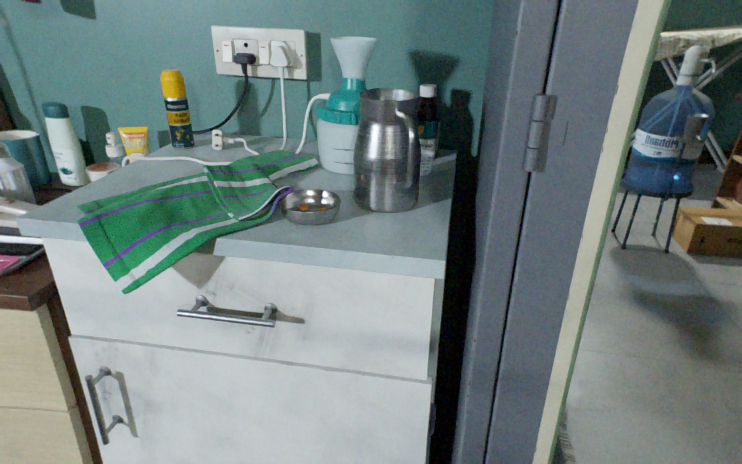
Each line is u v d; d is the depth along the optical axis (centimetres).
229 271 63.9
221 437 77.9
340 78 95.1
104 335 72.7
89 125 109.2
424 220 65.9
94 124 108.9
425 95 85.4
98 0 97.3
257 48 92.1
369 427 71.3
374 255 57.3
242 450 78.3
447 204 71.0
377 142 63.7
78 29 100.5
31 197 96.3
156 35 98.1
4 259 77.3
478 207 65.7
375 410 69.8
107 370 75.4
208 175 71.2
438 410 126.5
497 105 49.2
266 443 76.6
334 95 79.1
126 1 96.4
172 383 74.6
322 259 58.9
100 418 75.6
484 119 74.3
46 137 112.4
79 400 82.7
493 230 45.3
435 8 87.0
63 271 68.8
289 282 63.0
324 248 58.3
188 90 101.7
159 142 108.0
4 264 76.1
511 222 44.6
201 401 75.2
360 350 65.7
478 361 51.9
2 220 87.3
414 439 70.7
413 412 68.6
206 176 71.2
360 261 58.0
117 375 75.9
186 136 91.0
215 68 98.7
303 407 72.0
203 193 68.4
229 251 60.7
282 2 91.2
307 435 74.3
